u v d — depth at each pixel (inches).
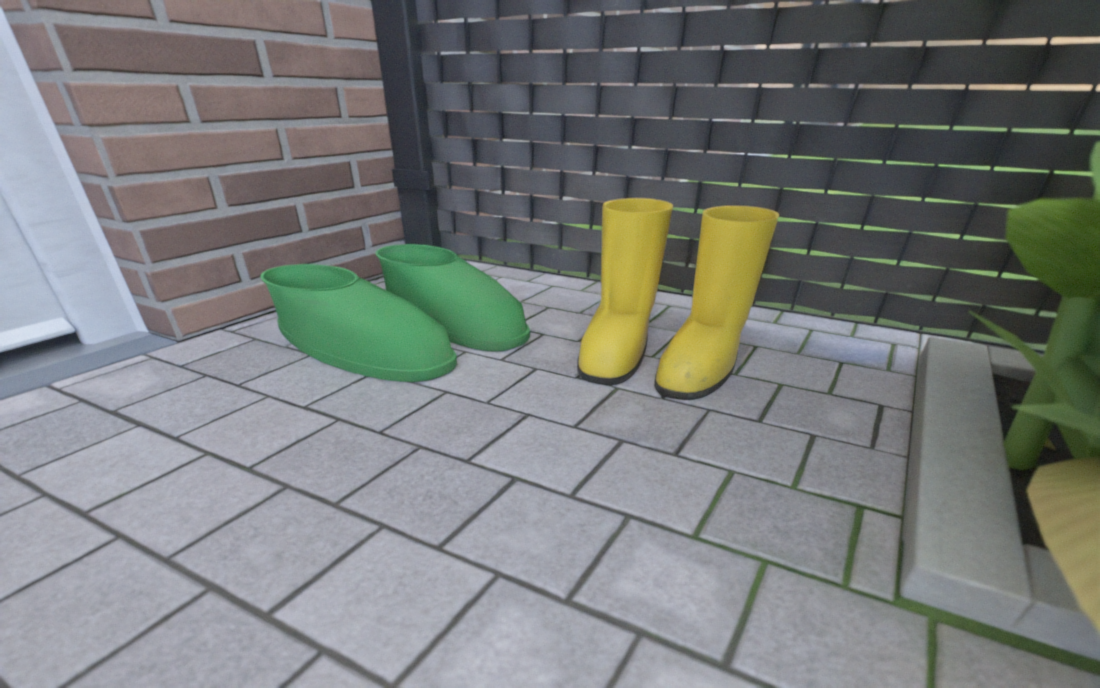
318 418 22.81
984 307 27.13
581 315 33.70
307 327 26.75
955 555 14.84
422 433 21.91
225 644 13.51
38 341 28.56
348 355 25.95
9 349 27.68
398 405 23.83
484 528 17.23
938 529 15.72
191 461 20.26
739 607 14.70
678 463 20.36
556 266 36.91
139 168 25.53
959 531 15.66
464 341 29.00
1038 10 21.37
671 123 29.26
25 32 22.19
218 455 20.60
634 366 26.38
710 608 14.64
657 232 25.50
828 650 13.58
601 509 18.09
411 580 15.35
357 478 19.34
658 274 27.49
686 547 16.60
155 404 23.63
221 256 29.95
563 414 23.33
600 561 16.12
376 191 37.32
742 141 28.17
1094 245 13.48
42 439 21.22
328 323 25.75
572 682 12.76
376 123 35.63
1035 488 12.65
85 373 26.07
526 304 35.26
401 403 23.98
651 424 22.73
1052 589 13.85
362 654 13.32
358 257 37.79
